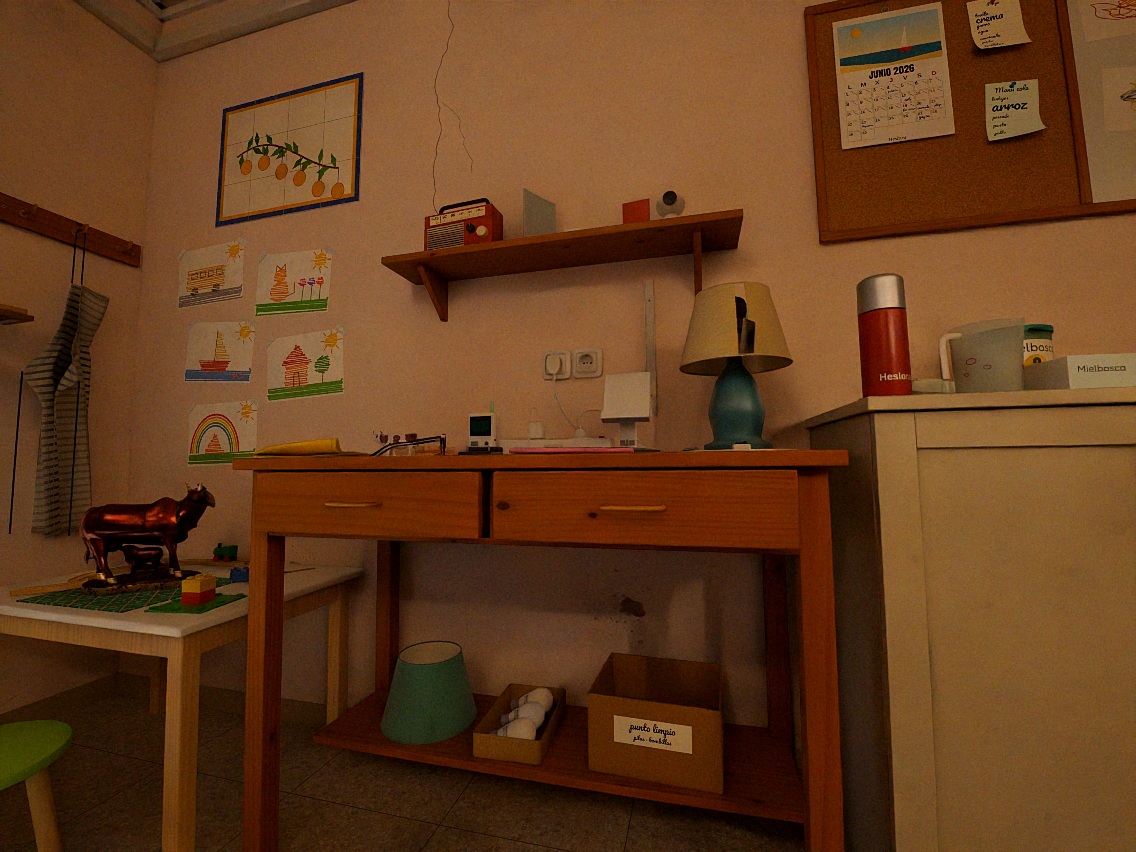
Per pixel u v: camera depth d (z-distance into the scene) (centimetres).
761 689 112.9
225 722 144.9
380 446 144.1
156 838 98.8
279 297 158.1
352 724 113.0
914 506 70.7
